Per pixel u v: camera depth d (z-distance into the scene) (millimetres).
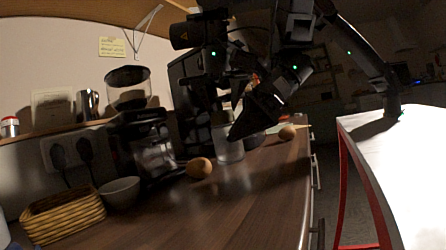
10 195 89
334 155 2214
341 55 2742
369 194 126
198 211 178
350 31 248
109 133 313
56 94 258
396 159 113
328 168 1873
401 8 1194
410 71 1809
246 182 238
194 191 243
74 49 357
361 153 173
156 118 324
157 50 732
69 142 240
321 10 230
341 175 512
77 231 120
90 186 201
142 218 172
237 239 117
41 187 172
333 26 255
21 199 114
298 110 3095
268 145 444
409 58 1755
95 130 333
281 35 228
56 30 274
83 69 398
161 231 142
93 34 421
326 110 2800
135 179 257
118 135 294
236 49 247
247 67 259
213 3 249
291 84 245
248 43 2254
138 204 216
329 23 251
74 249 87
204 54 294
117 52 525
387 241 54
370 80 297
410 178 74
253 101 216
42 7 172
